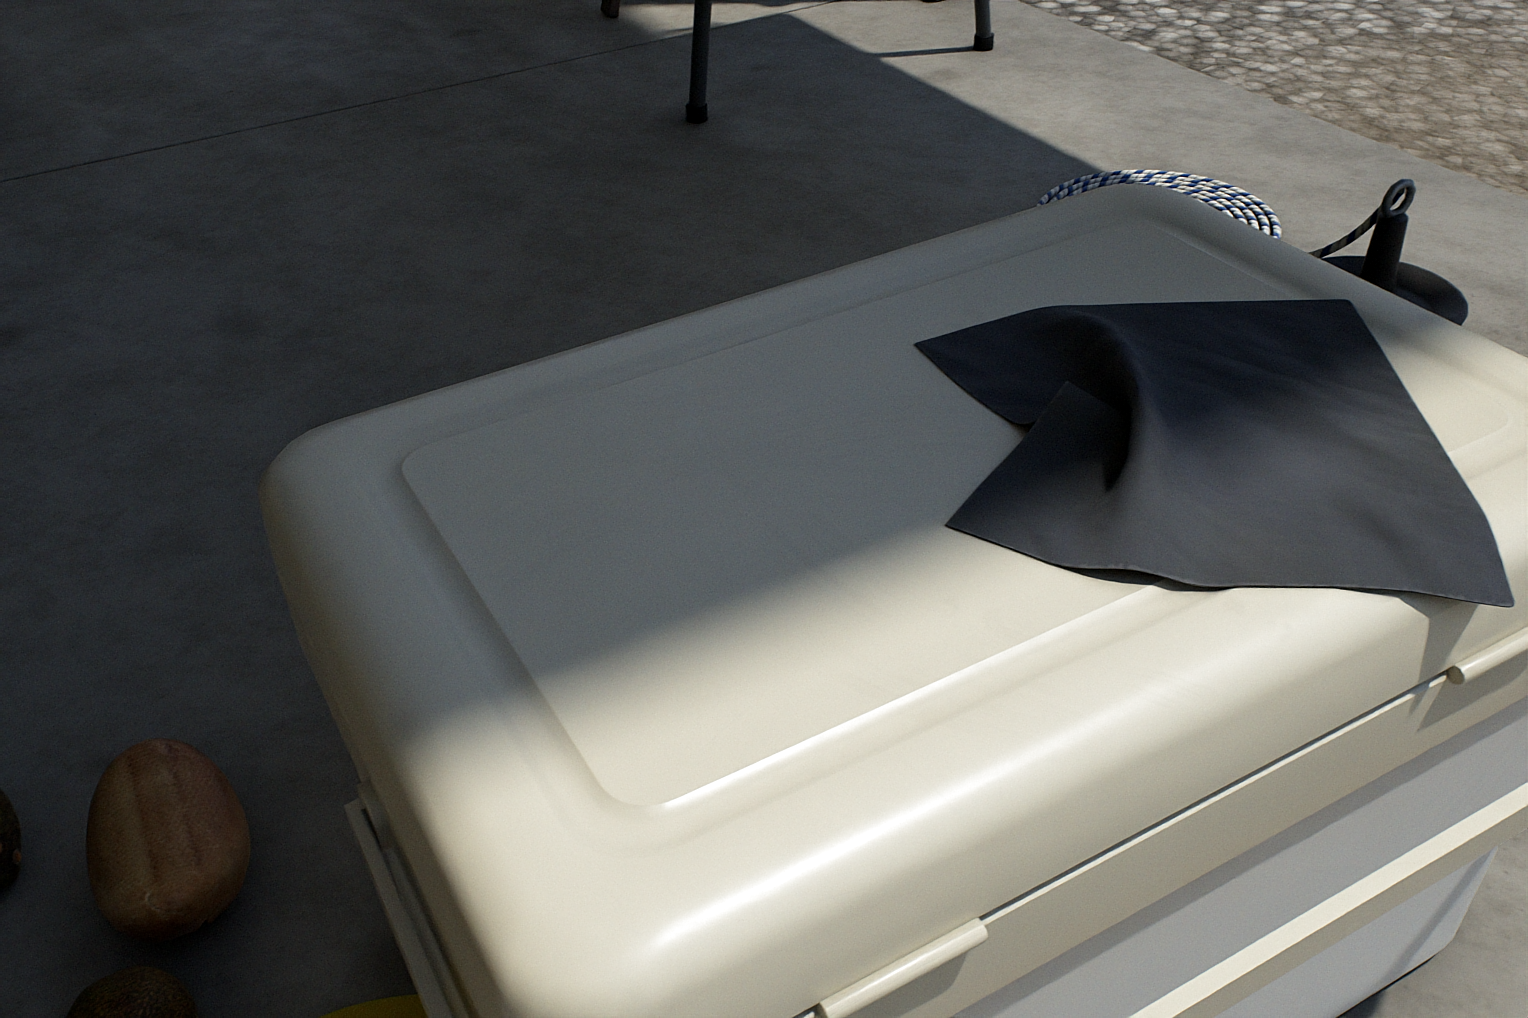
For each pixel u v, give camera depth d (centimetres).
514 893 46.9
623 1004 44.5
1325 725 58.2
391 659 56.4
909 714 53.0
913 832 48.6
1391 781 66.5
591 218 177.5
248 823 99.1
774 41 229.1
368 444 68.9
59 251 175.3
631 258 168.0
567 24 240.2
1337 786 62.1
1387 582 57.6
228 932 91.7
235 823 92.0
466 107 210.4
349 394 145.3
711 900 46.3
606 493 64.8
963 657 55.0
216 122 209.0
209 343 155.1
